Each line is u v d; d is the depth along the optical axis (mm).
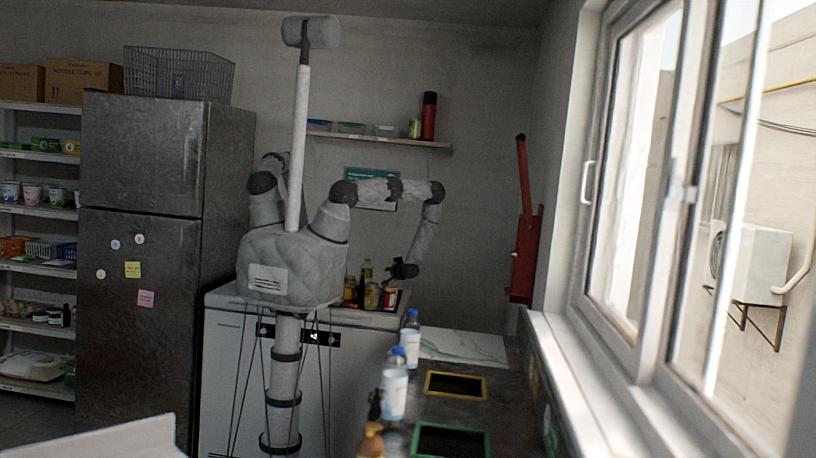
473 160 3190
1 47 3429
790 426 467
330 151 3273
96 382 2796
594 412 1106
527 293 2183
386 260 3304
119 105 2630
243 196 3171
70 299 3555
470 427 1568
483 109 3155
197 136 2605
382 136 3231
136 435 1304
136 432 1303
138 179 2658
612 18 1657
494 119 3154
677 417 1012
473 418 1627
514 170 3171
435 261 3274
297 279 2094
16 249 3337
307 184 3308
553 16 2457
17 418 3127
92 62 3020
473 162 3191
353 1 2877
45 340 3606
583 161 1821
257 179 2281
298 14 3203
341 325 2655
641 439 1005
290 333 2269
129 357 2761
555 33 2330
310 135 3083
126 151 2650
